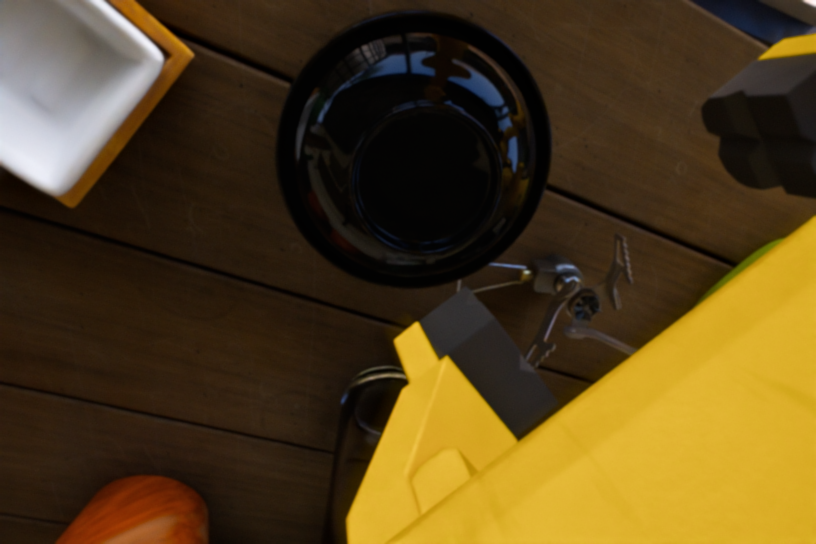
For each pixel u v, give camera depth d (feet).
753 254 1.185
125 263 1.002
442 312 0.259
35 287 1.000
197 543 1.162
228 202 0.975
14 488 1.210
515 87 0.697
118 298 1.032
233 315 1.083
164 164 0.929
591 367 1.279
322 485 1.338
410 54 0.644
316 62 0.668
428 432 0.190
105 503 1.142
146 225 0.974
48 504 1.245
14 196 0.920
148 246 0.993
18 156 0.754
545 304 1.176
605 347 1.256
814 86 0.223
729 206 1.125
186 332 1.087
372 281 0.819
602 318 1.216
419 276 0.801
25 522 1.262
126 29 0.691
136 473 1.238
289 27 0.858
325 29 0.867
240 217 0.991
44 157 0.779
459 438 0.205
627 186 1.071
